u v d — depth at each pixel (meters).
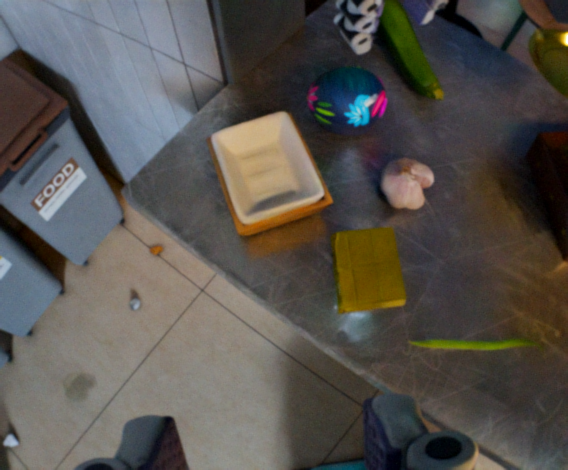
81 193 1.240
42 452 1.233
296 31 0.617
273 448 1.247
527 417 0.388
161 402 1.314
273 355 1.367
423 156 0.519
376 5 0.237
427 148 0.524
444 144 0.525
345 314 0.447
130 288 1.473
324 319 0.446
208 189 0.512
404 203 0.469
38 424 1.274
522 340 0.413
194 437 1.266
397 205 0.473
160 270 1.496
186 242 0.487
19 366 1.361
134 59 0.706
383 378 0.418
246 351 1.375
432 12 0.296
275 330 1.399
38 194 1.079
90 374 1.352
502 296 0.445
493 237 0.473
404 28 0.551
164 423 0.104
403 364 0.423
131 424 0.102
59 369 1.358
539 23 1.351
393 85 0.566
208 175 0.519
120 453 0.091
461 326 0.435
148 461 0.088
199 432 1.273
